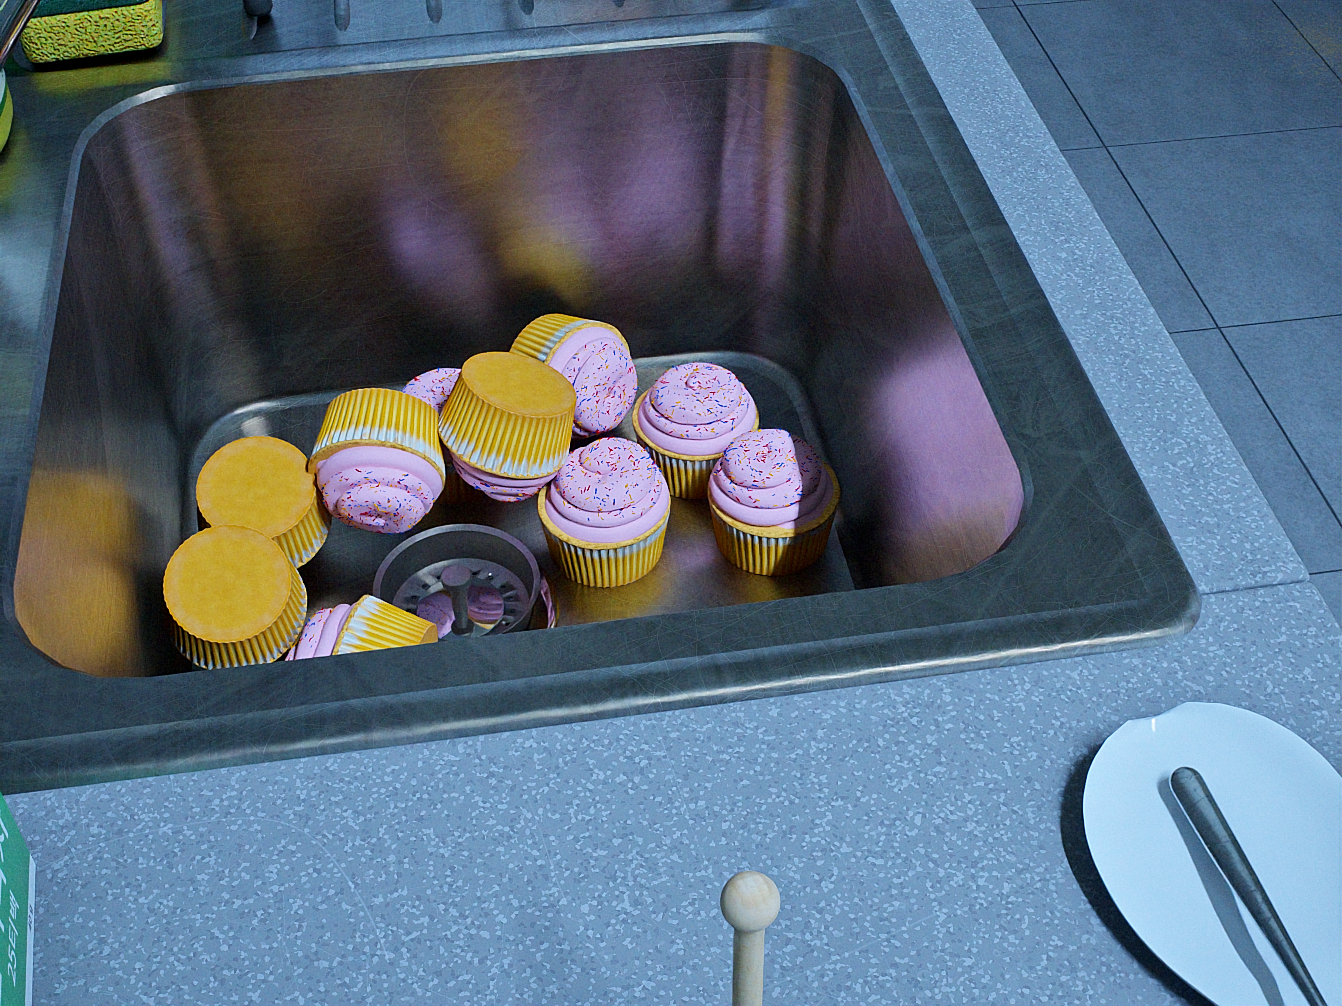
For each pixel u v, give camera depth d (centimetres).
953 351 65.3
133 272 79.6
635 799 49.4
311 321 86.8
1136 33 254.1
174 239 81.6
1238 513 57.6
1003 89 77.1
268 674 52.5
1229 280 210.3
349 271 85.2
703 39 80.4
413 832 48.6
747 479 77.5
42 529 59.8
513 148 82.3
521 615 76.1
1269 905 44.5
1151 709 51.6
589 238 86.2
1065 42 252.1
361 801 49.4
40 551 59.2
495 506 83.8
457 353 89.4
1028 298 65.4
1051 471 58.8
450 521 83.1
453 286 86.8
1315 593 54.9
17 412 61.3
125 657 68.0
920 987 45.0
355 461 75.2
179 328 83.8
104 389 71.6
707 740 50.9
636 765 50.2
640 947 45.9
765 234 86.8
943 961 45.5
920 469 70.5
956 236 68.6
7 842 45.1
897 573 74.8
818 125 81.0
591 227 85.8
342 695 51.9
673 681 52.0
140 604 71.8
